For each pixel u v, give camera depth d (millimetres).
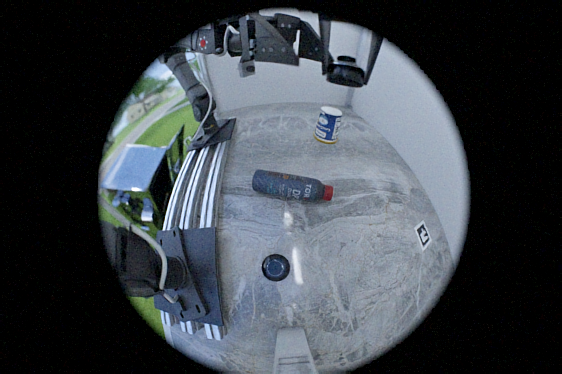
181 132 1107
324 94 598
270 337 130
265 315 156
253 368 83
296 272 200
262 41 76
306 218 256
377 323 122
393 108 343
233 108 599
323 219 254
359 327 127
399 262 187
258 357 102
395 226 235
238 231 241
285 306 166
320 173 321
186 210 235
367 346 95
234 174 321
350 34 236
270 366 89
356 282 181
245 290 180
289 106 593
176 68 155
